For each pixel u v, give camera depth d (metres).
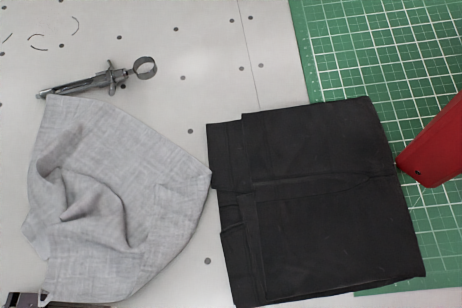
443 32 0.485
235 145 0.438
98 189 0.413
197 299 0.384
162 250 0.385
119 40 0.504
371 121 0.431
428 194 0.411
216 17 0.512
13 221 0.421
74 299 0.384
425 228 0.398
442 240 0.394
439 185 0.404
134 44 0.501
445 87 0.457
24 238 0.413
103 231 0.382
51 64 0.494
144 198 0.423
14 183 0.437
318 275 0.373
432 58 0.472
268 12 0.511
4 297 0.393
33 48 0.504
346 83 0.464
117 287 0.389
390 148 0.423
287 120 0.441
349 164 0.411
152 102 0.468
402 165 0.414
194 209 0.406
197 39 0.500
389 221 0.389
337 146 0.425
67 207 0.422
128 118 0.460
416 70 0.467
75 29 0.513
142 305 0.384
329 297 0.380
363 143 0.423
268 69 0.479
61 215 0.391
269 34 0.499
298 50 0.488
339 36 0.489
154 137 0.449
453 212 0.403
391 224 0.388
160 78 0.481
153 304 0.384
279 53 0.487
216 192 0.423
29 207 0.426
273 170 0.418
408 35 0.486
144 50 0.497
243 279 0.385
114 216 0.394
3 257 0.407
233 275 0.386
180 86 0.475
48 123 0.461
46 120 0.463
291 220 0.397
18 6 0.530
